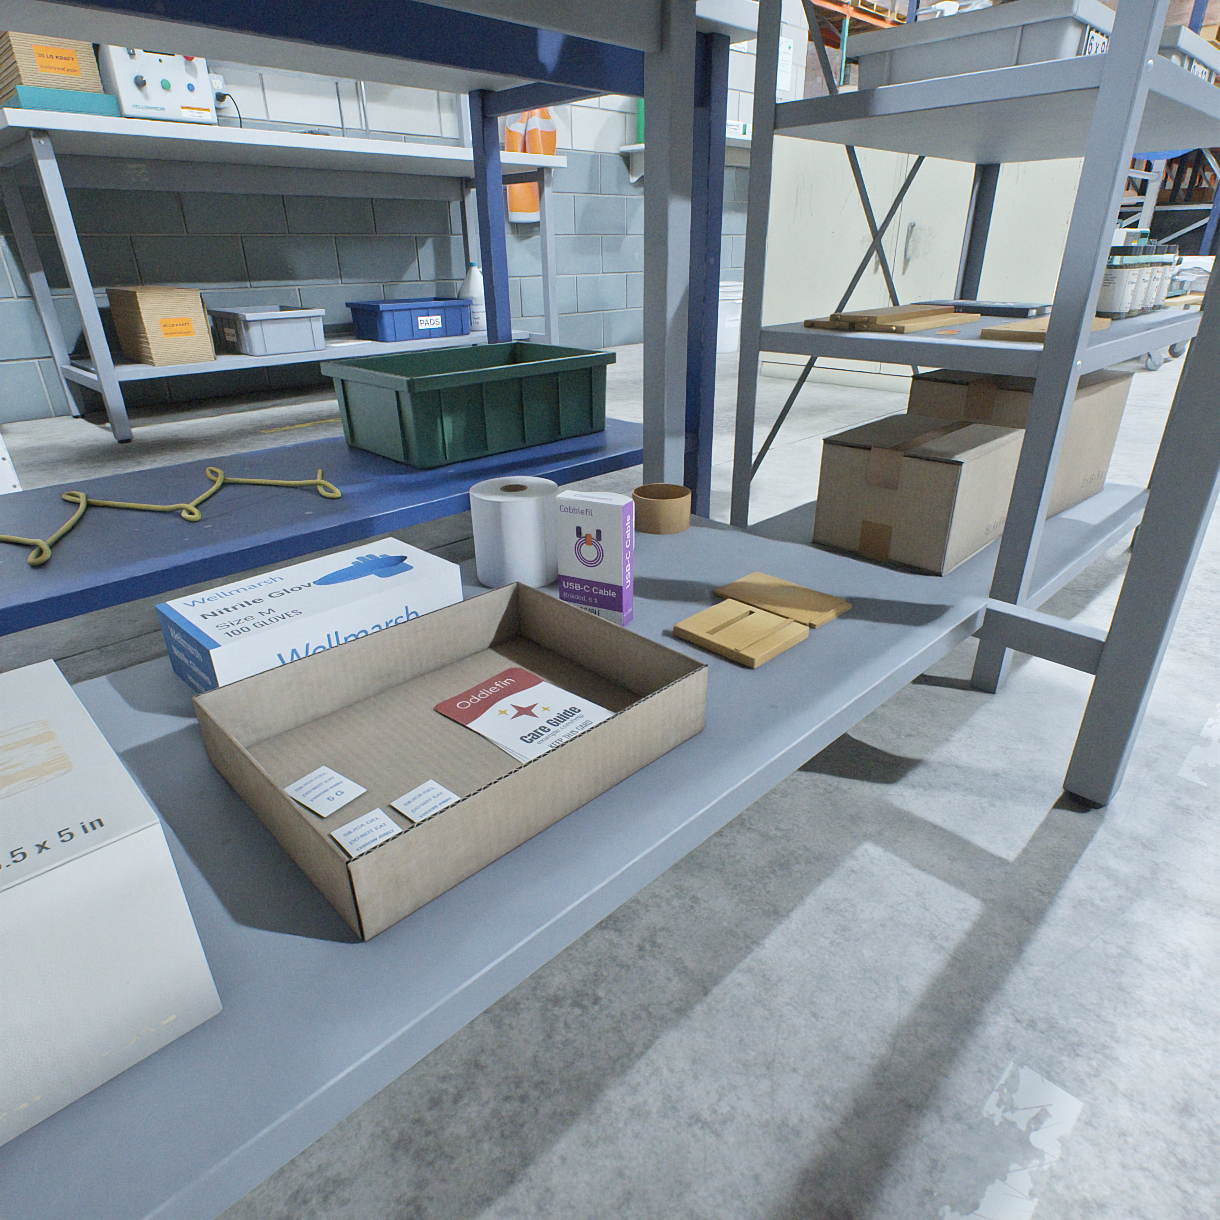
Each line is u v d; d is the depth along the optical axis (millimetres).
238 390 3303
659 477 1127
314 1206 492
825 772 890
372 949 428
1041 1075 564
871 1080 562
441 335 3395
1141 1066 569
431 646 693
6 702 430
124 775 369
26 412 2819
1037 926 686
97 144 2401
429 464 1280
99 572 886
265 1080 361
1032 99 825
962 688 1055
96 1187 321
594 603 789
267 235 3206
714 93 1263
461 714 633
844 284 3186
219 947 431
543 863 487
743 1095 553
